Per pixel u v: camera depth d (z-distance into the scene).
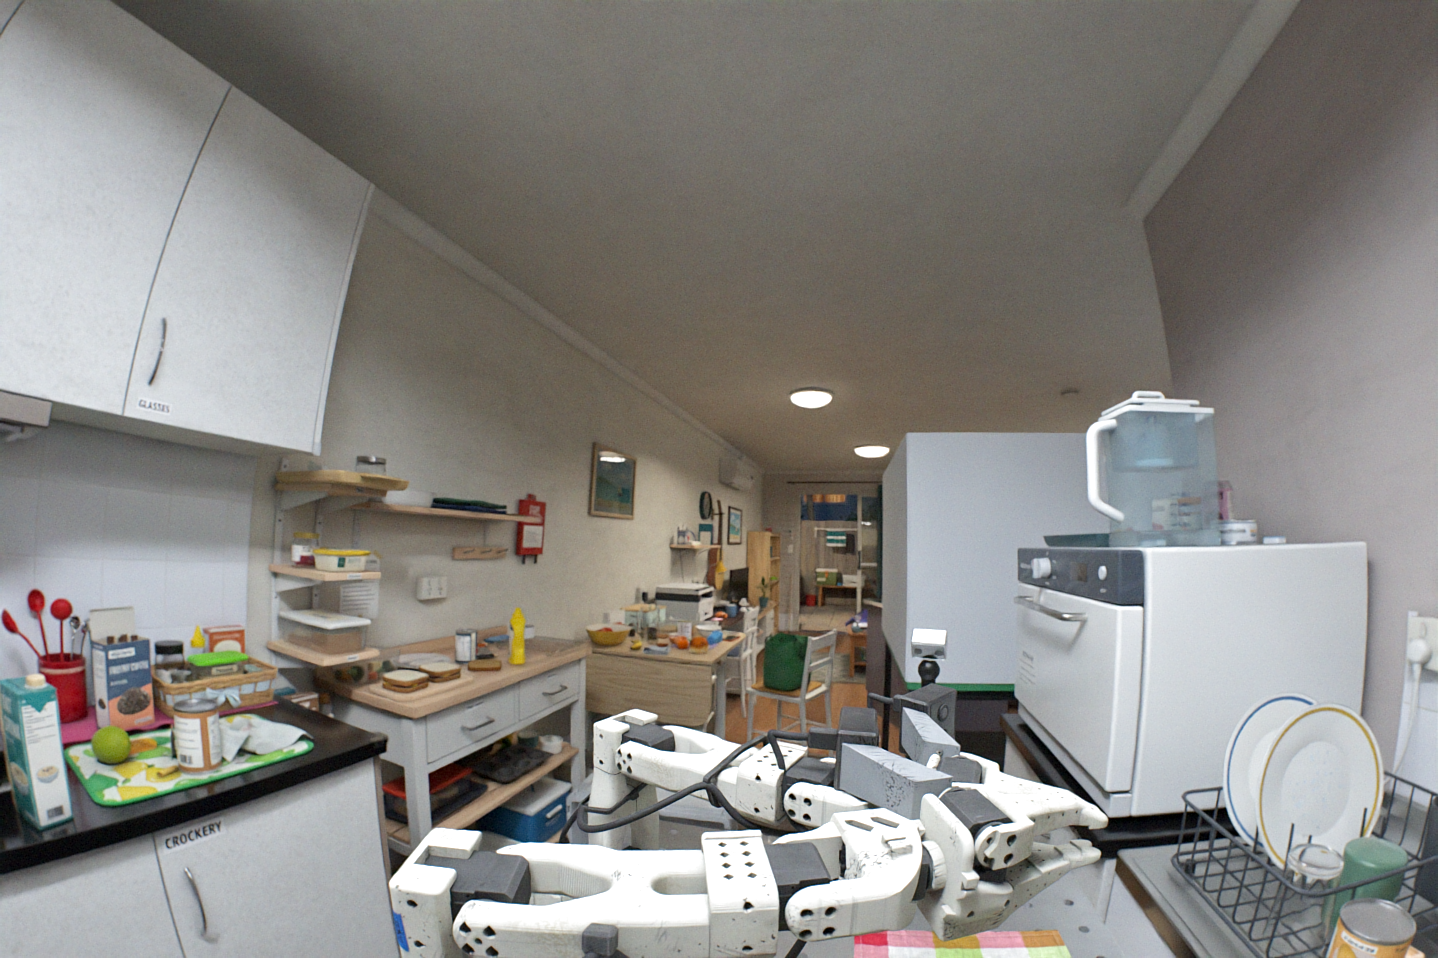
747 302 2.227
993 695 1.408
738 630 4.185
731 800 0.294
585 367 2.760
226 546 0.986
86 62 0.372
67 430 0.610
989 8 0.788
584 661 1.952
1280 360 0.809
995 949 0.395
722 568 4.599
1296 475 0.779
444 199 1.437
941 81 1.001
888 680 2.330
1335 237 0.605
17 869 0.217
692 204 1.534
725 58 0.980
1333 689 0.553
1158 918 0.427
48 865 0.264
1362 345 0.584
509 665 1.599
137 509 0.769
